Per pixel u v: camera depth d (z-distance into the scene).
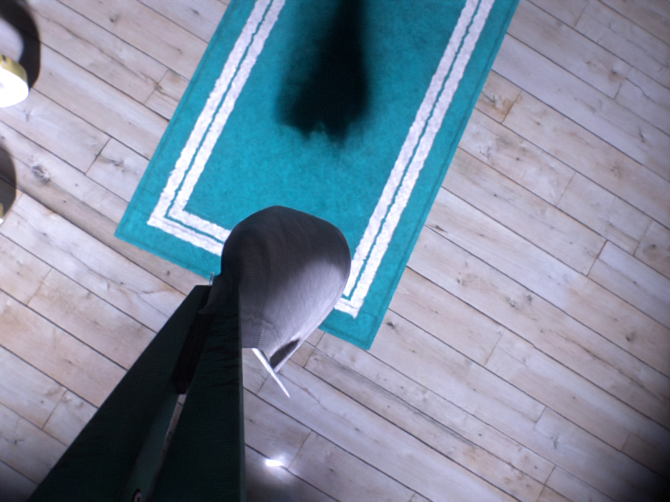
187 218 0.537
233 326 0.111
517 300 0.548
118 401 0.092
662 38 0.582
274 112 0.551
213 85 0.550
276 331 0.201
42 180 0.536
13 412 0.515
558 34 0.576
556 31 0.576
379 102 0.557
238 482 0.078
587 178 0.563
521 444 0.535
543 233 0.556
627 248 0.559
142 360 0.101
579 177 0.563
